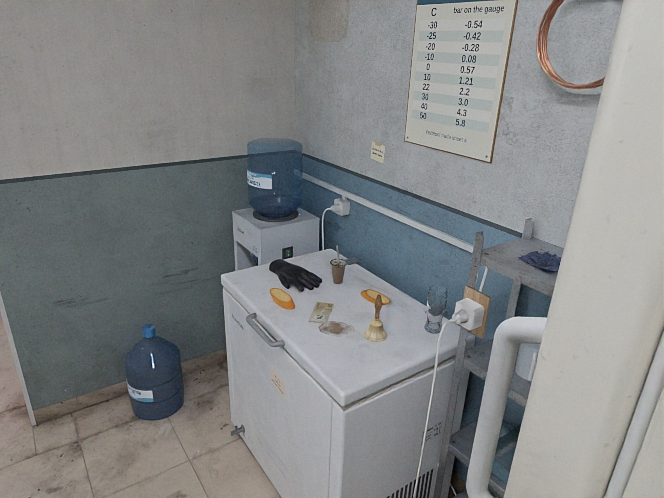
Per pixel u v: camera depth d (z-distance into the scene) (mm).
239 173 2546
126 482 2096
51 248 2154
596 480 270
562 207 1438
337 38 2170
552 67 1343
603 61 1263
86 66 1991
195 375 2778
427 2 1699
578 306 254
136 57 2084
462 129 1681
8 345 2989
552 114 1407
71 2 1889
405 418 1615
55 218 2121
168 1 2080
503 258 1371
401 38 1845
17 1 1796
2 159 1938
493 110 1562
